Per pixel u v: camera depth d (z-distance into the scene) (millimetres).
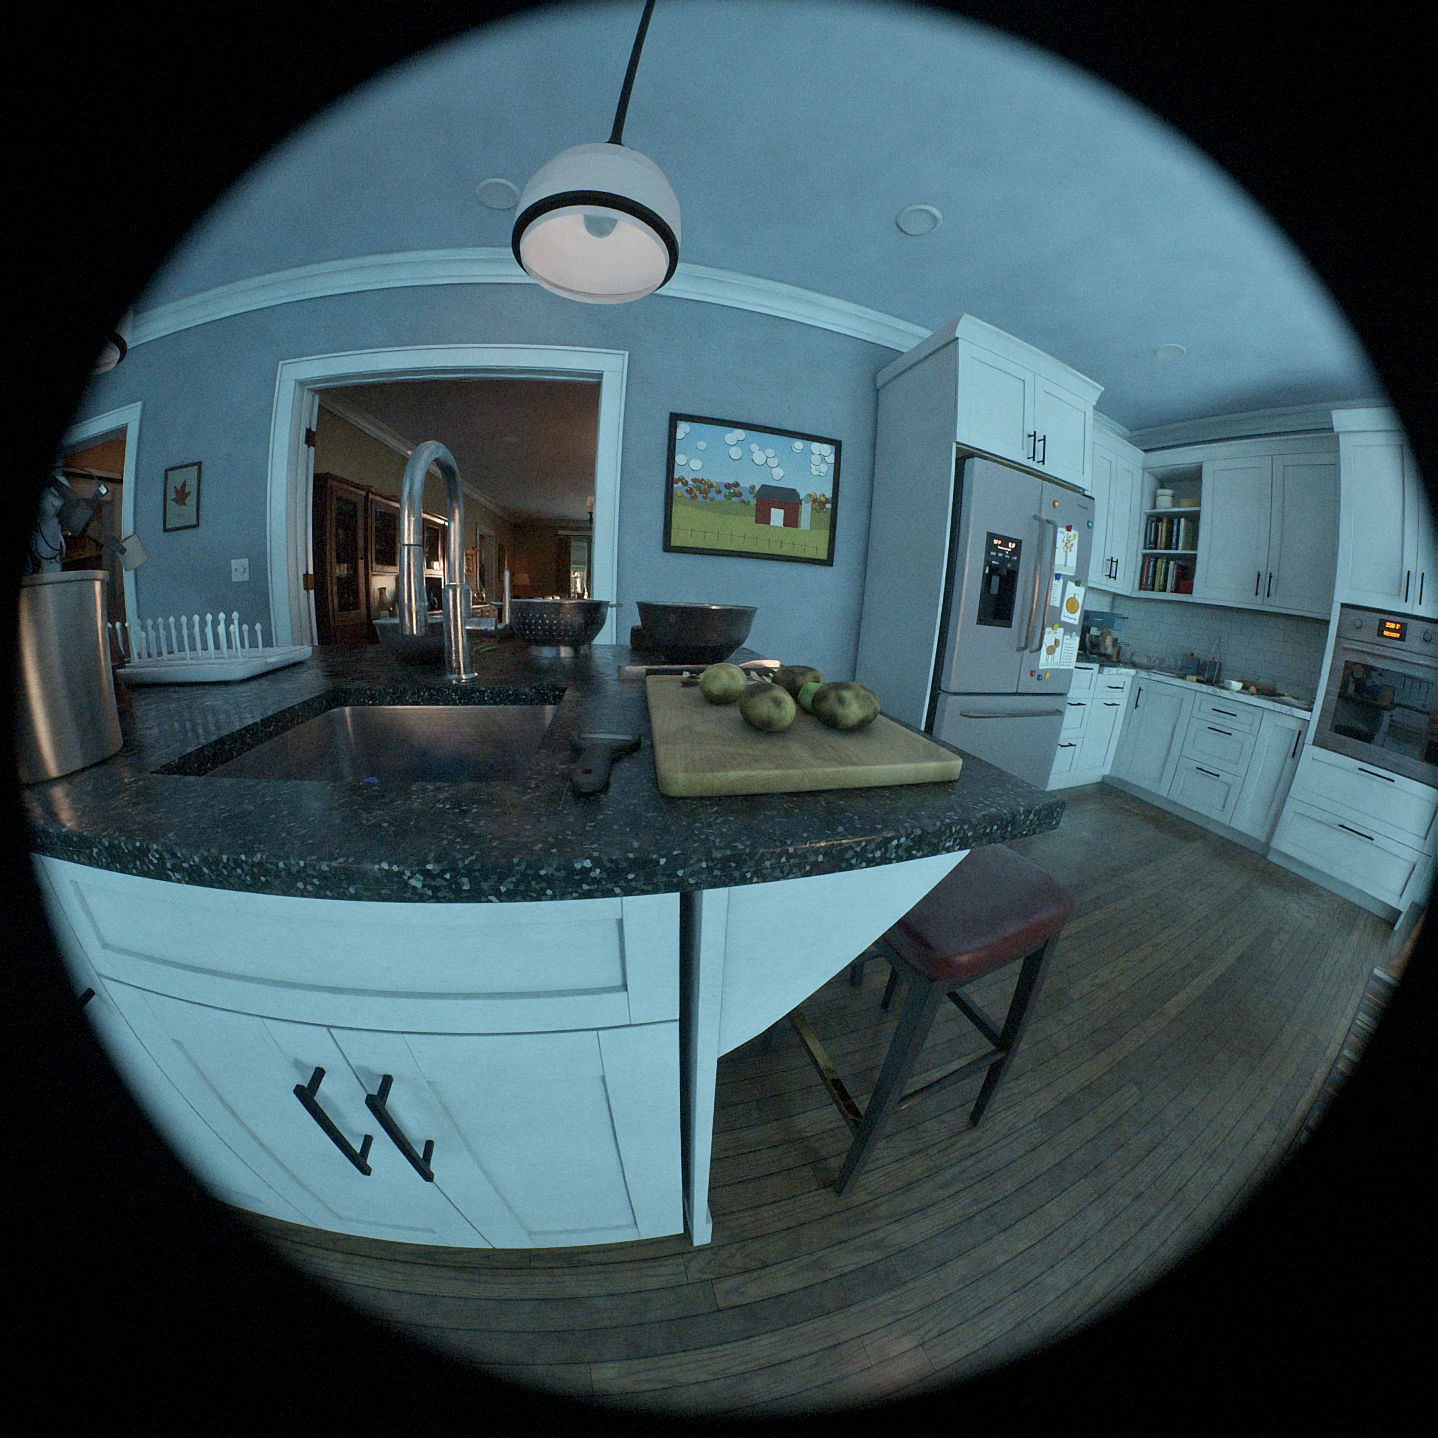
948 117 753
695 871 260
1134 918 1348
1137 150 602
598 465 1952
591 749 374
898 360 1967
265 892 191
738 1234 533
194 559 1472
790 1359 313
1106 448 2305
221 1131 241
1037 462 1808
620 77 693
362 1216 333
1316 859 1281
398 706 609
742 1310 397
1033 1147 641
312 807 249
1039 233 1157
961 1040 955
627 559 2113
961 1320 338
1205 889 1449
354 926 252
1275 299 855
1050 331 1795
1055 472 1854
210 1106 233
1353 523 1074
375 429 3371
